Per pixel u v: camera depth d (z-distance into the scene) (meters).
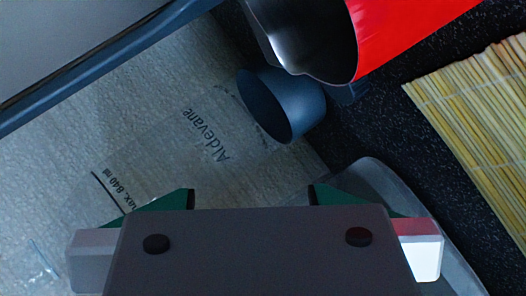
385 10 0.229
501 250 0.445
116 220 0.183
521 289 0.454
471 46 0.343
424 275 0.172
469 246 0.480
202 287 0.126
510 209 0.390
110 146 0.603
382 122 0.476
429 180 0.470
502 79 0.323
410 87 0.391
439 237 0.168
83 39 0.444
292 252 0.136
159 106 0.621
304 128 0.526
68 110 0.603
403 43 0.250
